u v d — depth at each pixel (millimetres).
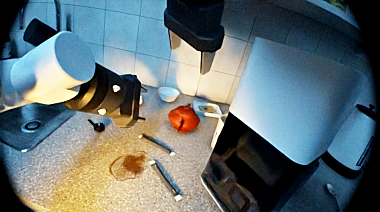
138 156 392
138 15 652
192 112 514
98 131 429
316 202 366
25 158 302
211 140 512
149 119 539
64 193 270
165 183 337
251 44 671
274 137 221
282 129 211
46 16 665
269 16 626
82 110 255
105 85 260
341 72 151
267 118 229
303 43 649
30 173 279
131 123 365
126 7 640
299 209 343
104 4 638
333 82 158
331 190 405
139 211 279
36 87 183
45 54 162
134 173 347
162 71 748
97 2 636
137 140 440
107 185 308
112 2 634
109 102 279
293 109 198
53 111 719
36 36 188
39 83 179
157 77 762
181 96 758
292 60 194
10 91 182
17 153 305
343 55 649
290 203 355
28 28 191
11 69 185
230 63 711
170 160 404
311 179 440
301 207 348
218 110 695
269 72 222
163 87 716
